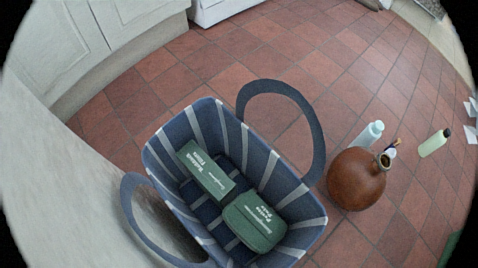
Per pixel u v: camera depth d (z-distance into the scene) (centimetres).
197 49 81.0
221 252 43.8
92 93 71.3
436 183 55.8
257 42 82.4
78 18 42.7
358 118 67.5
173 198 42.6
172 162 47.2
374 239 50.3
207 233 48.9
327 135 64.8
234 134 43.6
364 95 71.8
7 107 8.2
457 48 102.3
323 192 57.3
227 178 39.7
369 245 49.7
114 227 16.1
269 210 36.9
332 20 92.3
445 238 45.8
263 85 27.0
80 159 18.9
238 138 43.2
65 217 9.9
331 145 63.4
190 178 59.1
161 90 72.5
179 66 77.2
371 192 43.9
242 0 85.2
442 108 71.0
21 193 6.6
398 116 68.2
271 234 35.0
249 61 77.7
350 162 47.8
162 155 41.8
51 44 40.4
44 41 37.7
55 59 44.7
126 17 55.6
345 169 47.9
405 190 55.9
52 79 48.0
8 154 6.8
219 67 76.5
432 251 44.9
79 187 14.7
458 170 57.0
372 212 53.9
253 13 92.0
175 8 67.0
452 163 58.7
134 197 30.0
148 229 24.7
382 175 44.2
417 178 57.4
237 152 51.0
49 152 12.6
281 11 93.4
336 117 67.6
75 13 40.7
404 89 74.3
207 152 56.4
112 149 63.2
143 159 33.8
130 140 64.5
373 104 70.2
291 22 89.3
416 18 109.8
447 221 48.6
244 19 89.7
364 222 52.8
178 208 38.6
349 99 70.8
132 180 24.4
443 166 58.5
